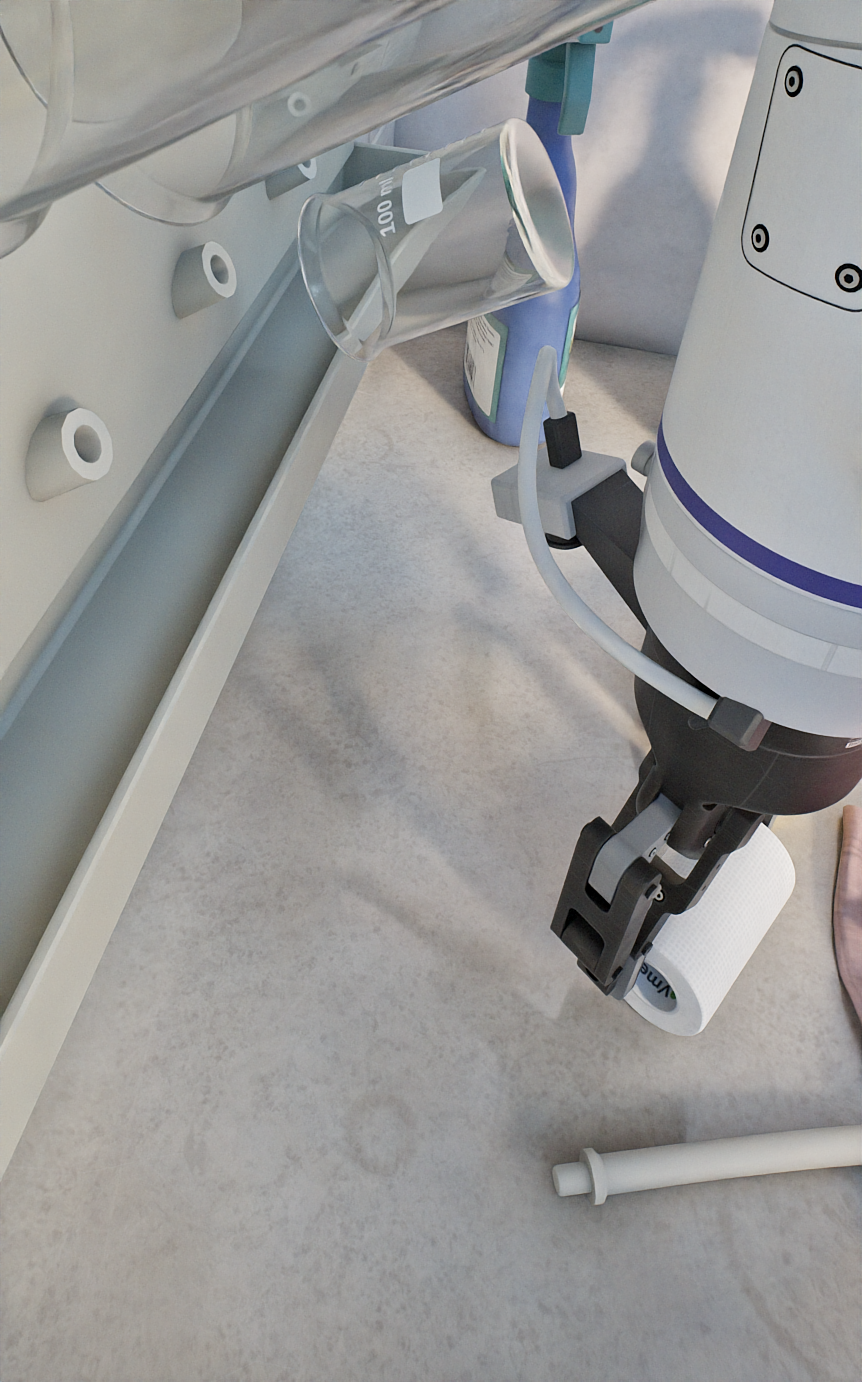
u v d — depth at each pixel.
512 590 0.584
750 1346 0.338
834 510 0.245
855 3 0.201
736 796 0.326
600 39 0.528
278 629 0.557
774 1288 0.348
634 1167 0.358
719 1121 0.382
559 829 0.471
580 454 0.388
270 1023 0.404
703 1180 0.361
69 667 0.323
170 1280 0.343
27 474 0.277
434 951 0.427
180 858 0.456
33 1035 0.224
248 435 0.415
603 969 0.353
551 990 0.416
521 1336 0.335
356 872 0.453
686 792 0.338
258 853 0.458
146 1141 0.372
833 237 0.219
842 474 0.239
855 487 0.238
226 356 0.446
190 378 0.384
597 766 0.497
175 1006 0.408
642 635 0.561
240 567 0.317
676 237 0.729
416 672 0.537
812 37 0.213
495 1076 0.391
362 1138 0.375
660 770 0.345
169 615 0.340
